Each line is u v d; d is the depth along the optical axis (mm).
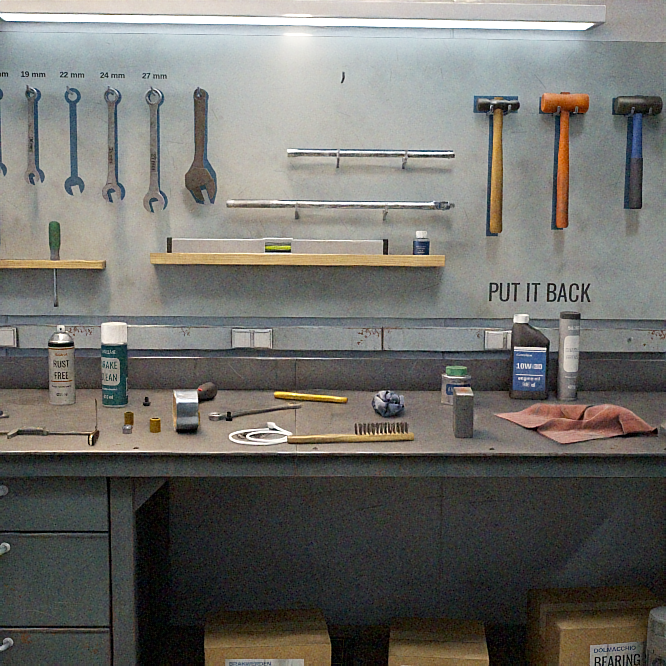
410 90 2855
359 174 2881
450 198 2898
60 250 2882
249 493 3016
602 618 2573
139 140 2850
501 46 2848
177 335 2908
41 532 2273
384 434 2332
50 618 2295
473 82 2858
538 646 2673
